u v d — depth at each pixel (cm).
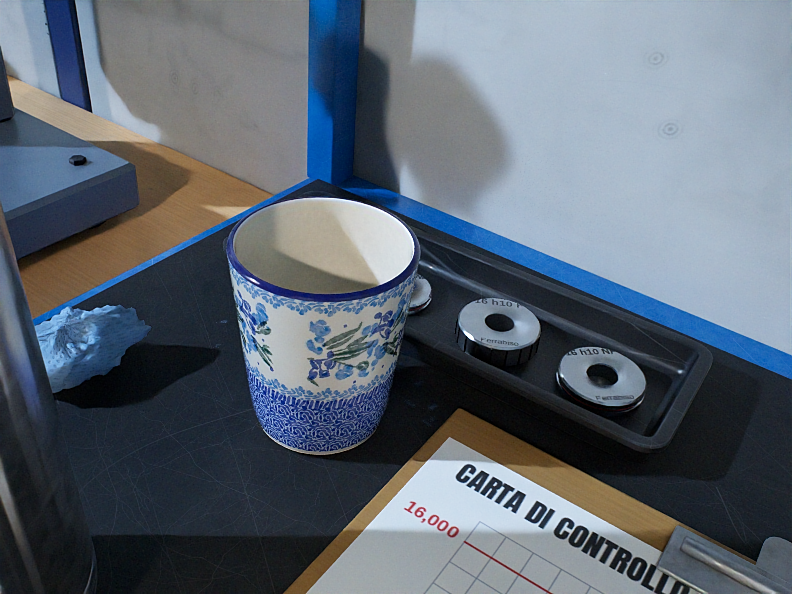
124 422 36.8
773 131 41.2
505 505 33.8
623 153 46.7
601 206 49.1
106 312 38.4
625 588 30.9
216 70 64.3
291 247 36.4
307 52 57.7
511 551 32.0
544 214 51.8
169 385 39.0
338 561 31.0
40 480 22.4
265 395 34.1
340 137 55.9
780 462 37.8
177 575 30.5
